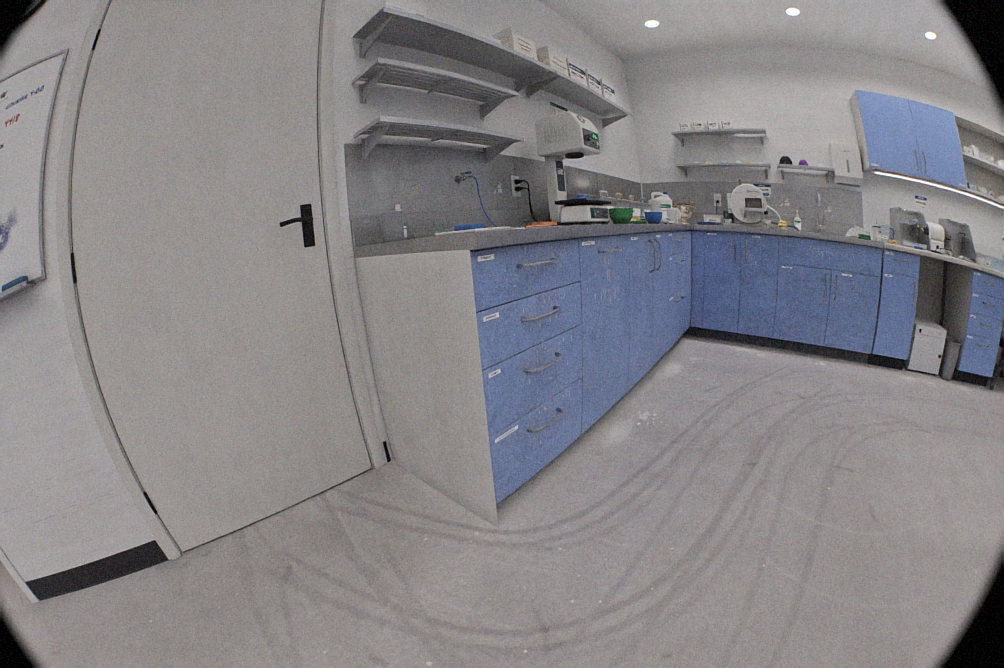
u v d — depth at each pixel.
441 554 0.974
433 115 1.407
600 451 1.427
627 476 1.241
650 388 1.916
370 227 1.273
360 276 1.257
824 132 1.693
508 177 1.795
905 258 1.171
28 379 0.388
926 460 0.614
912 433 0.808
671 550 0.855
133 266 0.691
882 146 1.181
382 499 1.242
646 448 1.391
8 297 0.306
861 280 1.492
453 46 1.274
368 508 1.190
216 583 0.730
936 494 0.438
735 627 0.527
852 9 0.643
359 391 1.344
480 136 1.467
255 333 1.037
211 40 0.661
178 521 0.814
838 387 1.447
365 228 1.258
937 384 0.991
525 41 1.479
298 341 1.157
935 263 1.145
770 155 2.149
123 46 0.409
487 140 1.541
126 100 0.515
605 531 0.995
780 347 2.131
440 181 1.494
